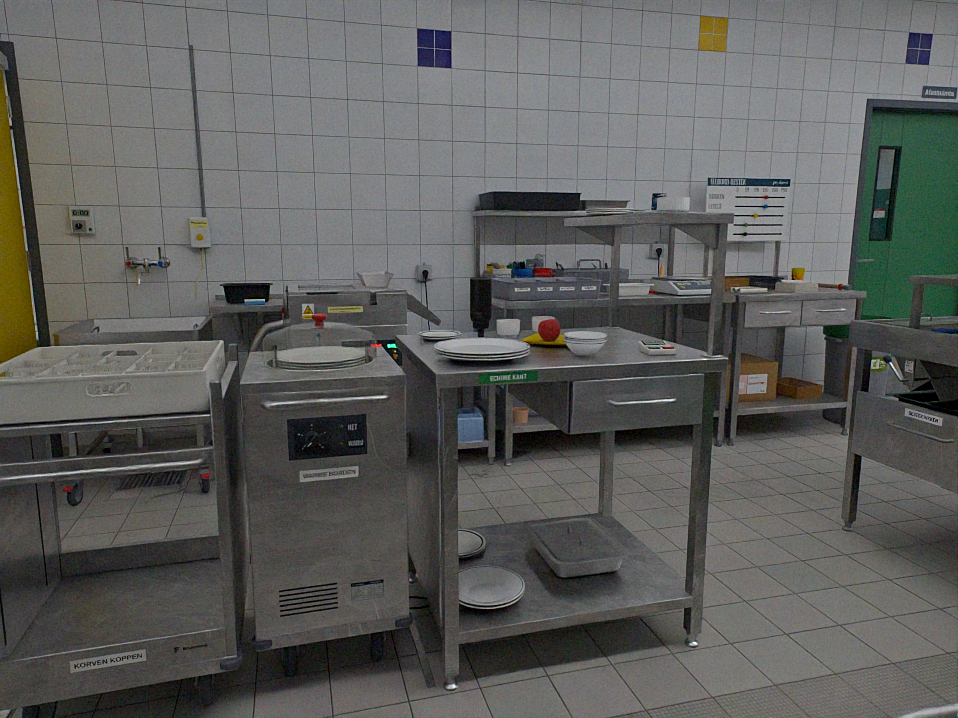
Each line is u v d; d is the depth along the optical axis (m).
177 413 1.663
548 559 2.224
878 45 4.694
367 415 1.793
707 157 4.495
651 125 4.352
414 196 4.027
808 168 4.713
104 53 3.496
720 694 1.890
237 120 3.708
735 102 4.482
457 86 3.988
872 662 2.039
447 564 1.828
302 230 3.891
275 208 3.835
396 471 1.840
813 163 4.717
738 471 3.657
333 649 2.087
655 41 4.265
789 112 4.600
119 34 3.500
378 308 3.452
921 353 2.508
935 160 5.112
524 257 4.273
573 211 3.982
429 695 1.880
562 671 1.982
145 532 2.909
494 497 3.280
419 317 4.158
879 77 4.741
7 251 3.217
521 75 4.077
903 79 4.794
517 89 4.087
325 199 3.896
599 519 2.614
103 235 3.630
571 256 4.357
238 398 2.117
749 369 4.221
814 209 4.782
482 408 4.123
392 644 2.110
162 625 1.877
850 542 2.820
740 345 3.988
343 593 1.858
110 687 1.670
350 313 3.419
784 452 3.971
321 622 1.855
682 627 2.205
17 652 1.767
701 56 4.364
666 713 1.814
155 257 3.713
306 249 3.914
